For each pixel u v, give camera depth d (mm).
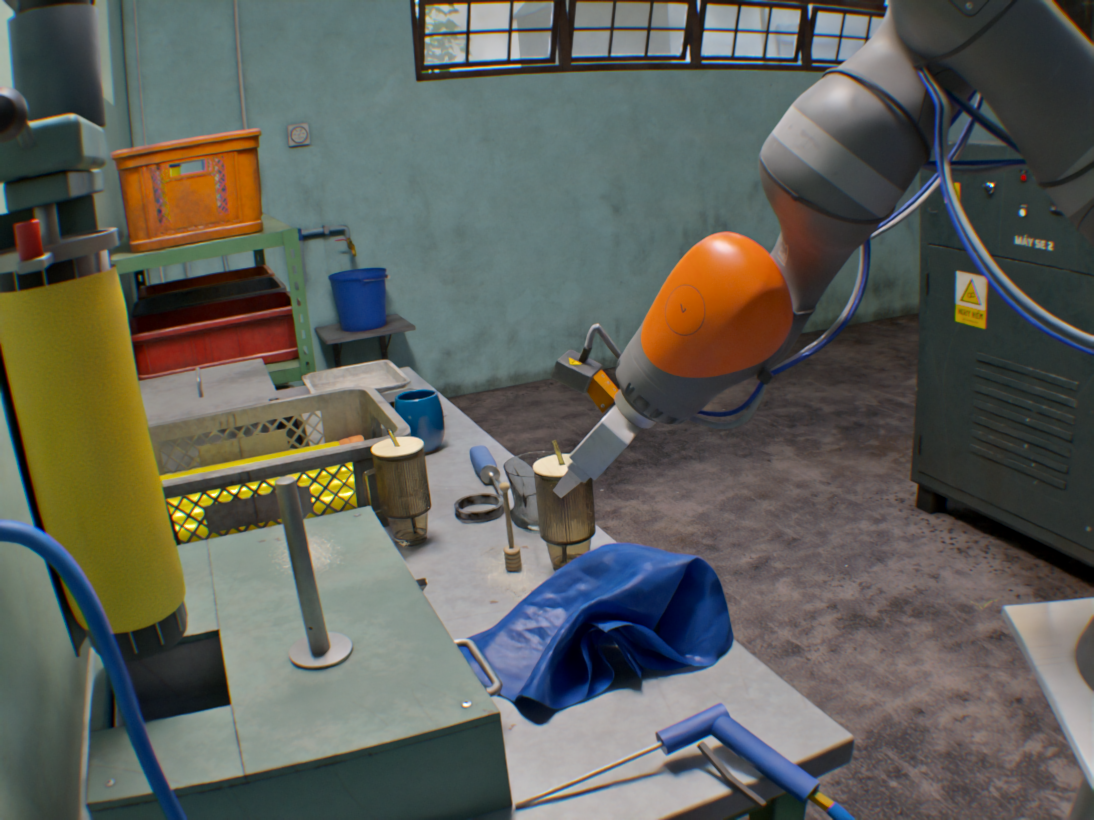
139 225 1850
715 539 2895
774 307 823
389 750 614
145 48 3588
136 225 1851
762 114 4929
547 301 4728
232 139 1866
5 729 581
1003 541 2654
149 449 634
